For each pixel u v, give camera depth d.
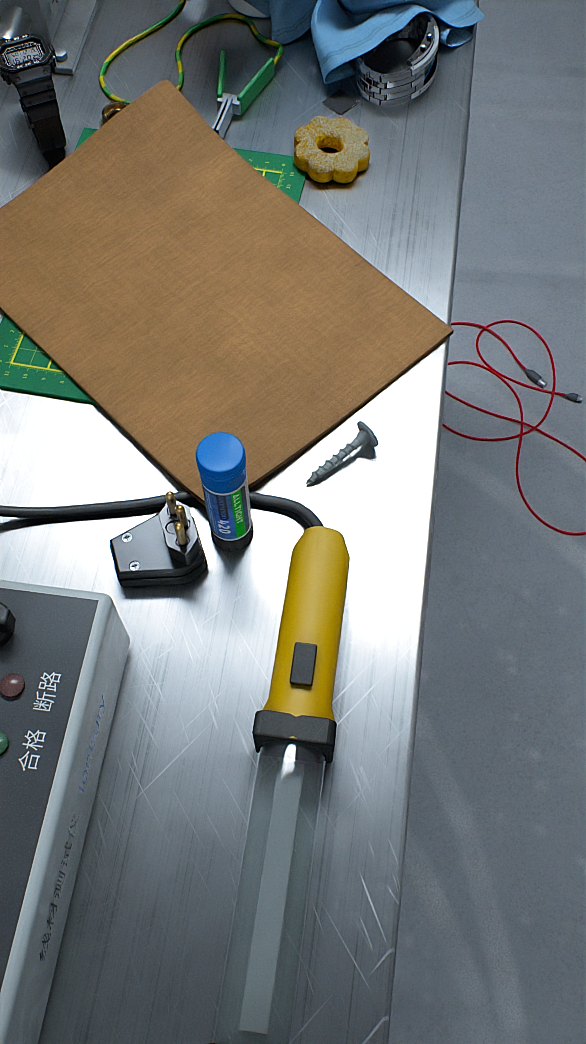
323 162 0.716
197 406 0.630
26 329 0.660
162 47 0.799
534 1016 1.233
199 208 0.708
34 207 0.709
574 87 2.002
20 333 0.664
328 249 0.690
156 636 0.566
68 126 0.759
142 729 0.542
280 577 0.582
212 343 0.652
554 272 1.781
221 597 0.577
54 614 0.498
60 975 0.486
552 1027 1.227
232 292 0.672
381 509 0.602
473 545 1.533
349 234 0.704
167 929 0.495
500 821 1.342
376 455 0.620
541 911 1.289
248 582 0.581
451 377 1.679
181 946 0.491
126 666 0.558
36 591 0.504
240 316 0.662
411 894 1.300
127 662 0.559
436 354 0.655
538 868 1.313
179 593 0.578
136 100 0.724
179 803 0.523
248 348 0.650
